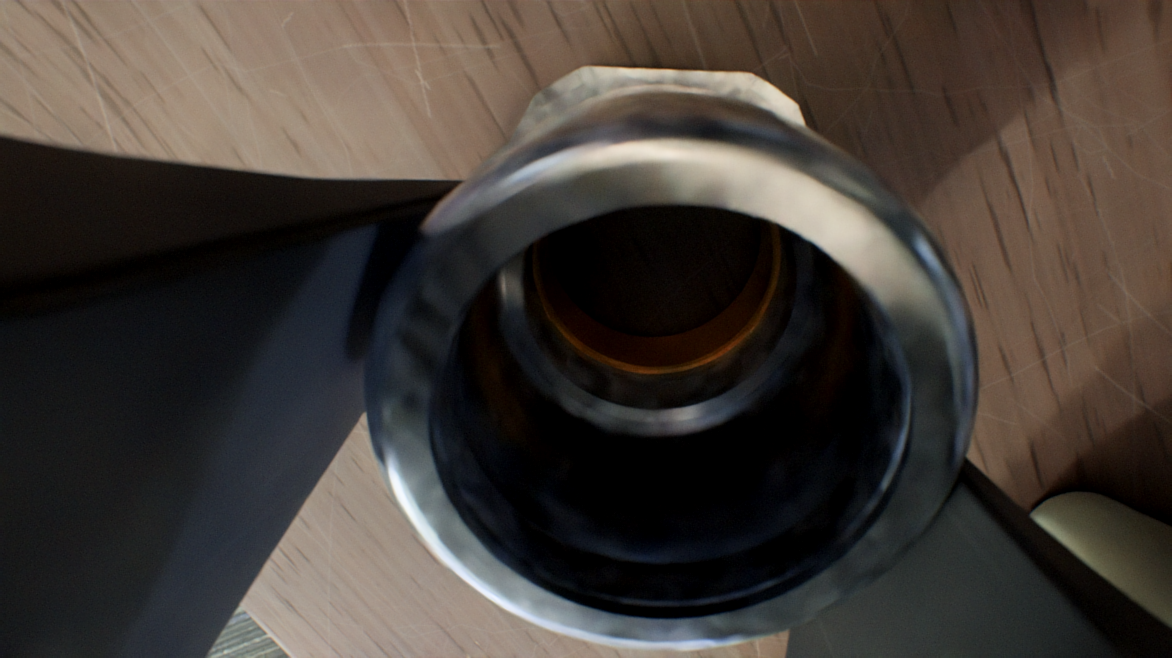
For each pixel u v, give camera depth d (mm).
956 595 56
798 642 74
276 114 103
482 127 103
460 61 99
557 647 148
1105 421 121
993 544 54
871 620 64
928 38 96
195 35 98
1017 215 106
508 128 103
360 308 56
